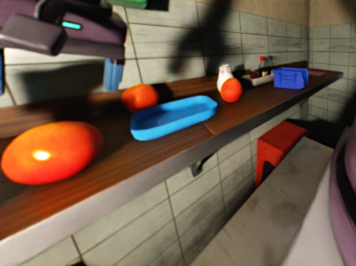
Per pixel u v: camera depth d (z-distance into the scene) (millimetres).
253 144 917
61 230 175
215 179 728
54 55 136
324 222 99
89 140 225
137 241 508
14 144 184
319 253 85
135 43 455
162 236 568
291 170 367
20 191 197
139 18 457
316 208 108
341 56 1185
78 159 214
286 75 680
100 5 190
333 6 1161
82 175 222
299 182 335
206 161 680
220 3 658
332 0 1158
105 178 217
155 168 242
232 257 216
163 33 507
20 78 319
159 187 544
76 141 213
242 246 228
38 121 334
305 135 866
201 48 612
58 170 201
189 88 579
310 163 390
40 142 191
